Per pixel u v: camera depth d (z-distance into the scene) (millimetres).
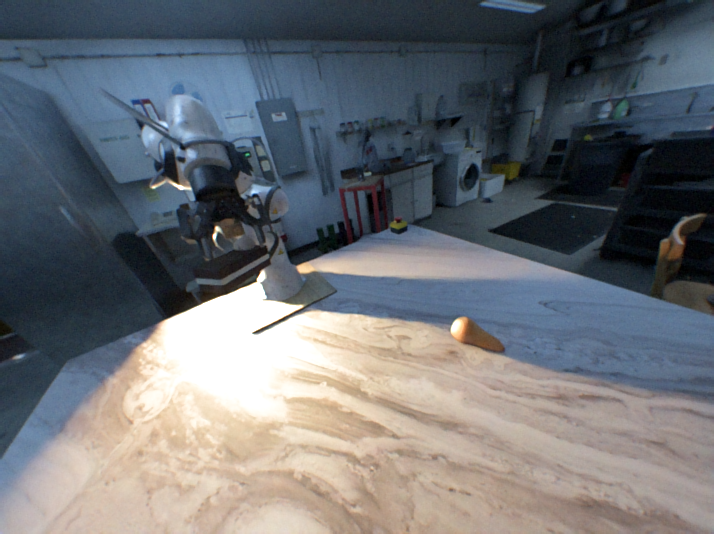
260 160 2563
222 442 464
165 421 521
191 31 1901
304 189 2964
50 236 1434
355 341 640
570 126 3652
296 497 373
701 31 2811
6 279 1398
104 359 736
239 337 728
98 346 1768
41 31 1538
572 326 570
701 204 1540
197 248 2568
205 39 2018
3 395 1779
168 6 1642
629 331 533
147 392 599
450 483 359
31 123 1369
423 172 3175
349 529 333
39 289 1490
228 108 2274
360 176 2309
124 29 1708
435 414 448
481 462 375
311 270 1019
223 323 802
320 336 677
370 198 3458
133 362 704
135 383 631
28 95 1453
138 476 433
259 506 370
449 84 3563
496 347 529
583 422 399
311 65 2514
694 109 3050
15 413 1611
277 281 826
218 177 399
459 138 4092
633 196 1959
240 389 564
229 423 496
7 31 1470
